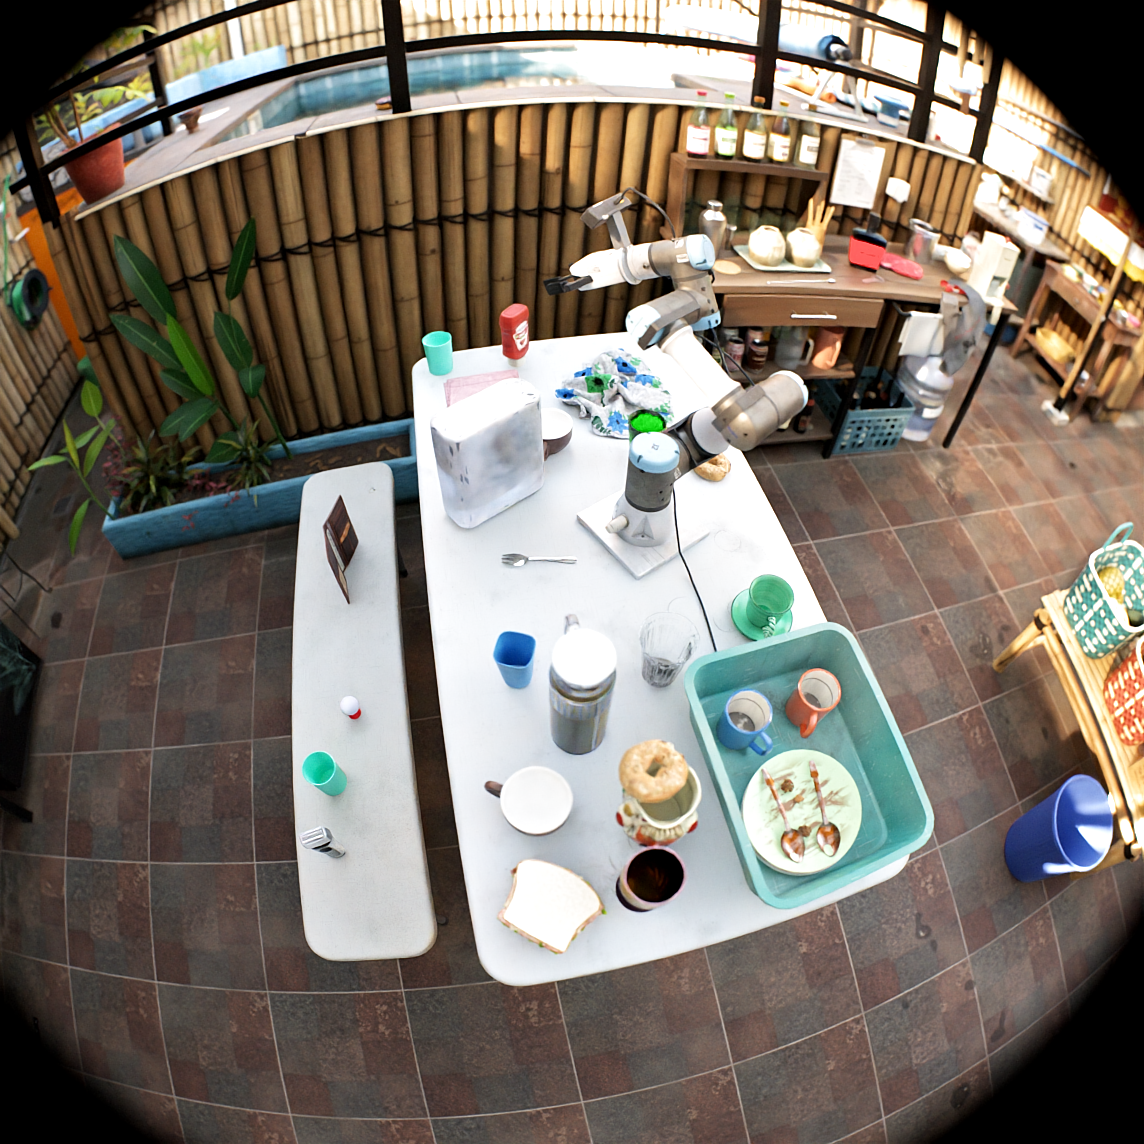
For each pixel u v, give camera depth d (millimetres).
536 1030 1273
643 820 812
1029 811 1404
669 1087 1153
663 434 1102
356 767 1277
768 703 934
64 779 1624
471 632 1127
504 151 1645
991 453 2495
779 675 1051
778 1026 1230
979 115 1490
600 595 1168
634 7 3173
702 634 1114
